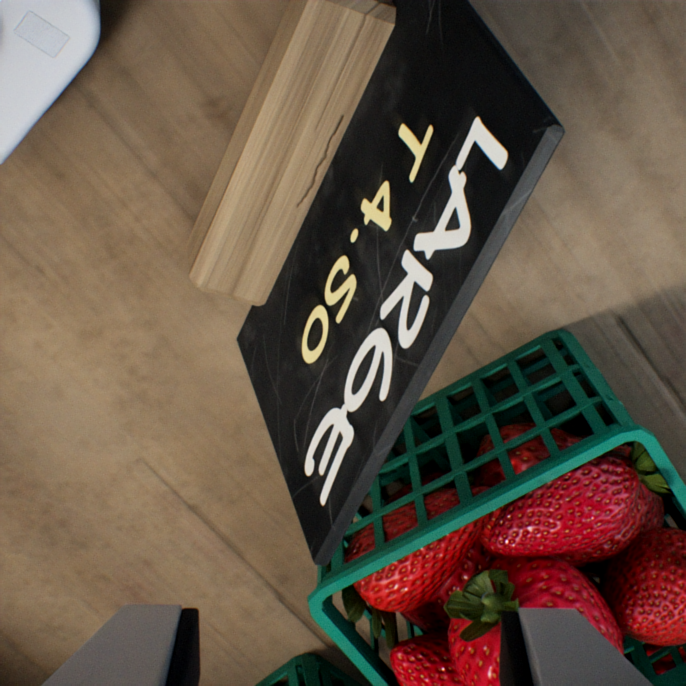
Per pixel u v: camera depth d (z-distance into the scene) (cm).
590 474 39.6
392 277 34.2
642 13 39.5
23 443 44.7
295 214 39.0
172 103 39.2
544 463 40.1
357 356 34.9
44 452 45.0
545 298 44.2
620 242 43.5
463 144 32.4
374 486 43.6
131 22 37.8
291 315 38.7
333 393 35.8
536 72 40.0
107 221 40.9
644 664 46.2
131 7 37.6
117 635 16.8
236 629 50.2
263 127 37.6
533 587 40.0
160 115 39.3
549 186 42.1
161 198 40.7
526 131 30.2
